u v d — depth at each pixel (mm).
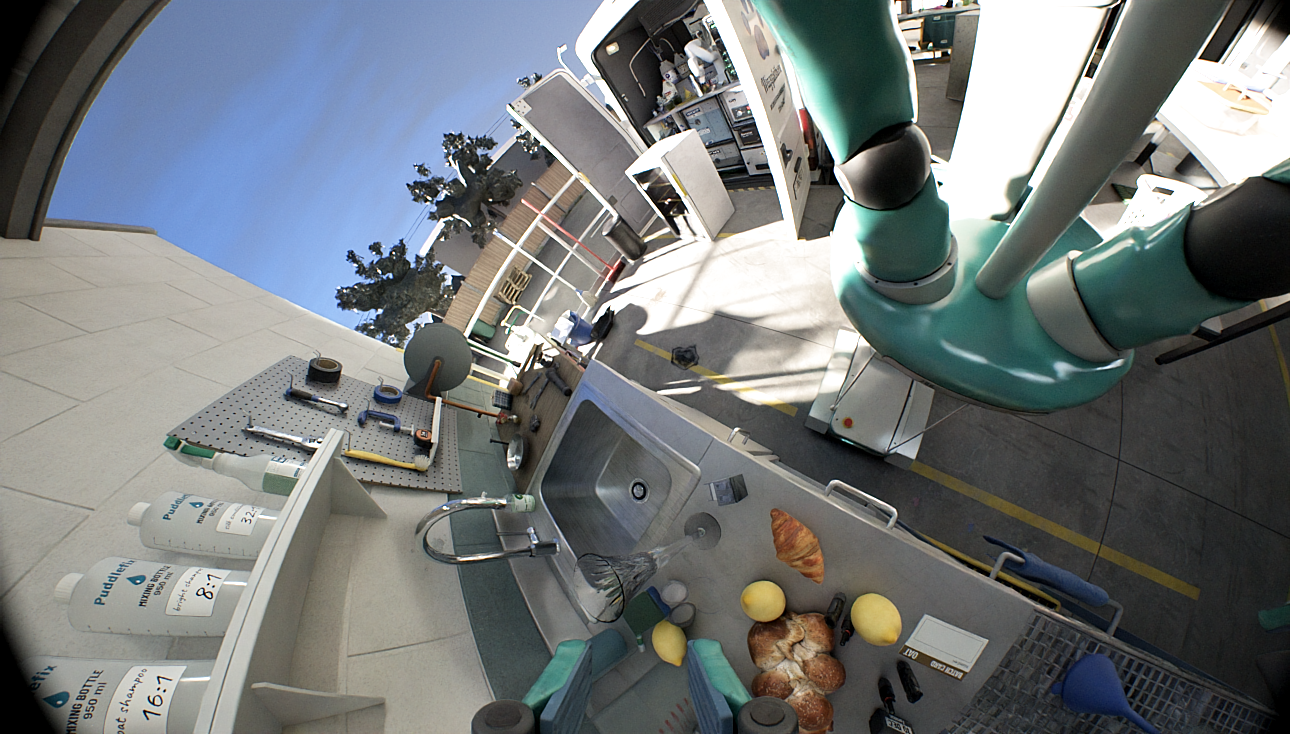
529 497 596
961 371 172
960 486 507
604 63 1266
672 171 1341
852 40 57
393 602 168
